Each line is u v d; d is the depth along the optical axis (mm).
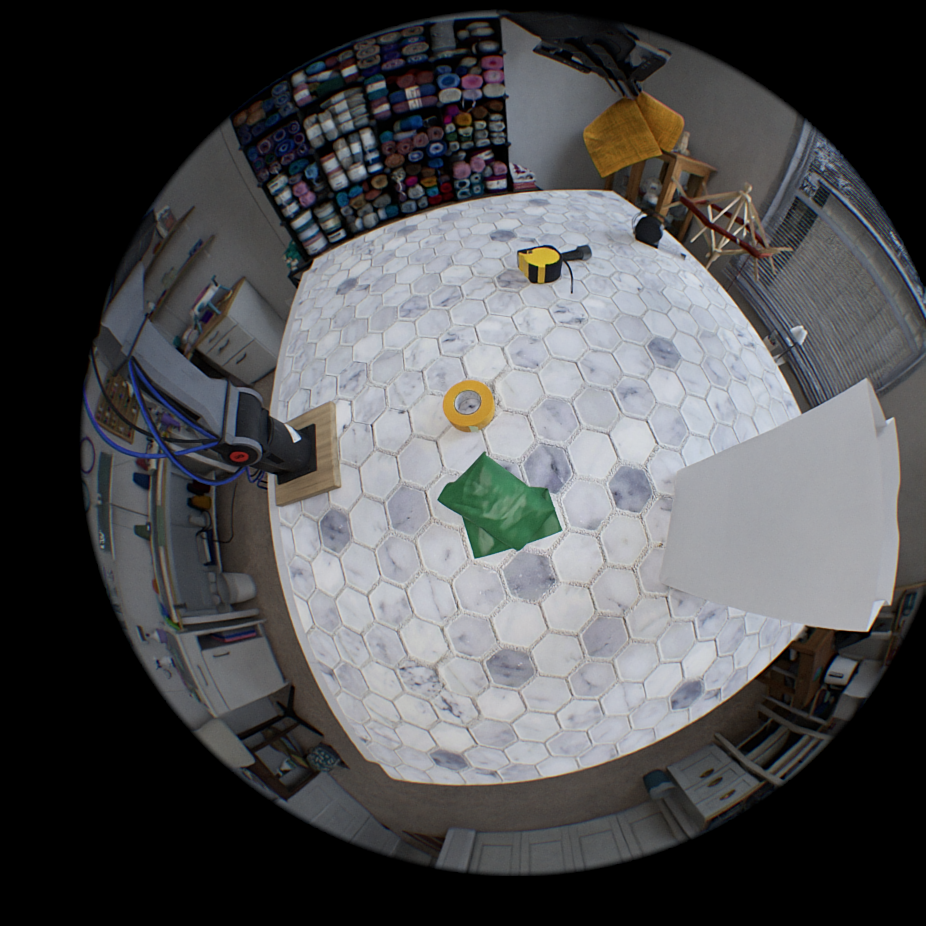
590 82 444
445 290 436
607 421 349
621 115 104
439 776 175
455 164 840
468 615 280
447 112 508
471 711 233
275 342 1377
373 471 337
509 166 957
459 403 356
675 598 274
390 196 886
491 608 282
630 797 475
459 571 297
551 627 273
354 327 421
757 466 164
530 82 472
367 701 228
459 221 526
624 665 249
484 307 417
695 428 343
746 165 392
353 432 355
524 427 350
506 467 334
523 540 288
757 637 232
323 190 667
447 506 296
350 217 875
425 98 387
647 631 263
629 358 380
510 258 461
